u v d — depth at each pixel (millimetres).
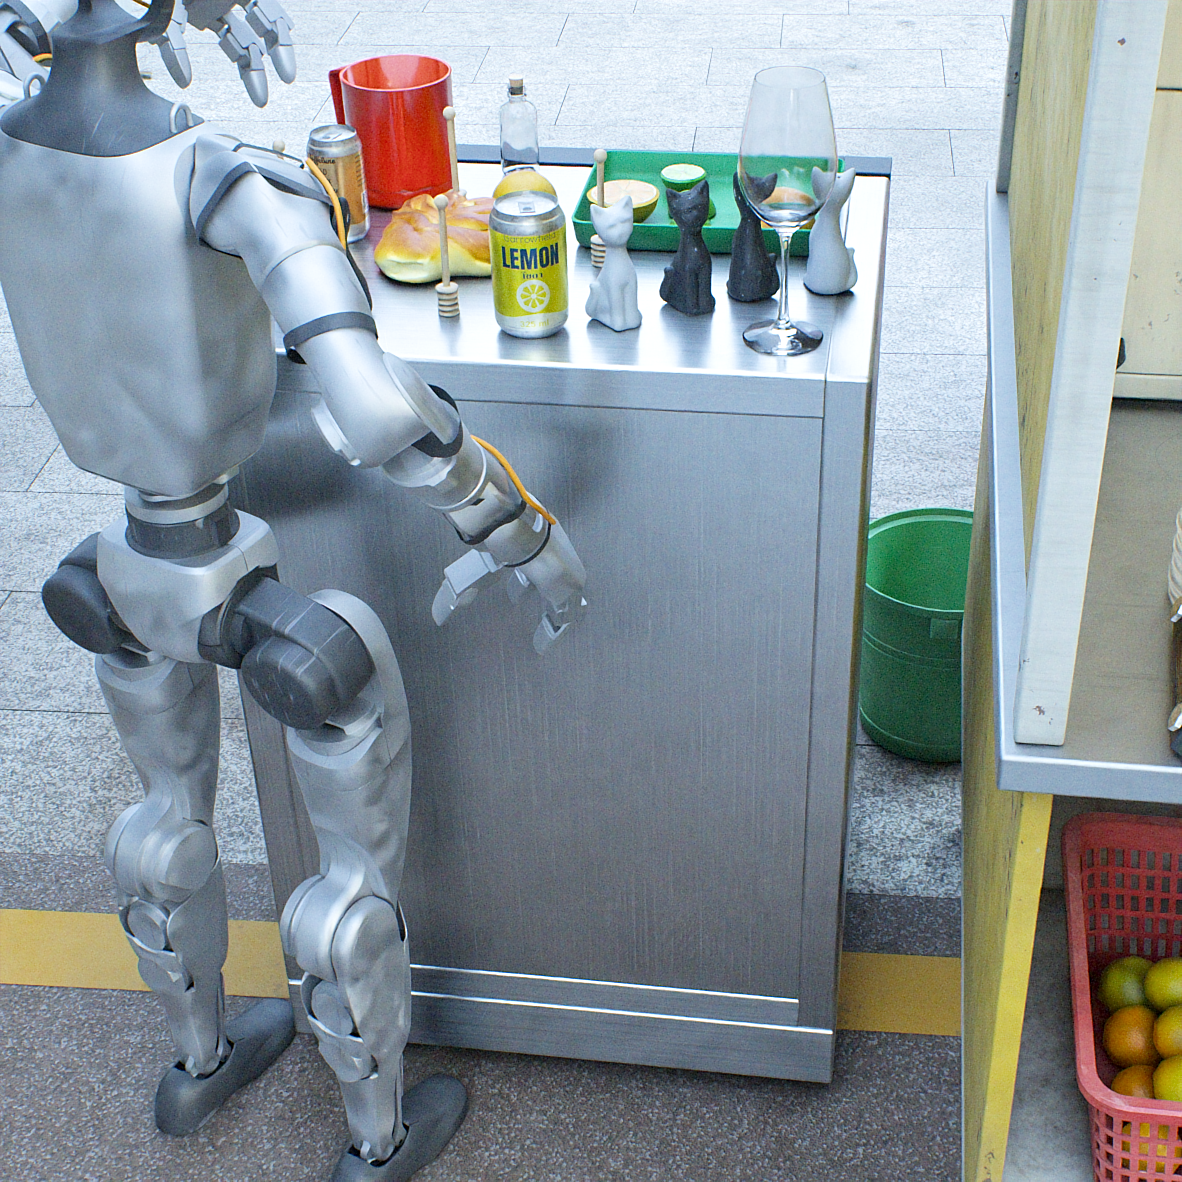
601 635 1772
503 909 1990
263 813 1960
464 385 1641
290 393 1673
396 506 1724
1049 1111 1694
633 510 1690
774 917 1941
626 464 1664
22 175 1406
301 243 1328
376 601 1788
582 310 1702
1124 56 982
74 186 1384
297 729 1689
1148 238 1530
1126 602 1371
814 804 1847
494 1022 2086
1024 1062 1742
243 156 1344
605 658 1787
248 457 1575
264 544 1626
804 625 1733
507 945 2019
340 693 1616
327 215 1372
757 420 1621
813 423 1614
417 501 1718
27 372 1533
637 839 1908
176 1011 2023
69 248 1414
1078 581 1162
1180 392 1602
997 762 1243
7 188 1420
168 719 1809
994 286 1819
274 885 2017
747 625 1742
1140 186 1020
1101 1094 1489
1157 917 1797
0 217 1440
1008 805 1395
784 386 1597
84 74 1372
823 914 1926
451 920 2011
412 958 2051
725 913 1948
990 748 1645
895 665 2484
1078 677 1298
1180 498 1489
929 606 2665
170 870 1867
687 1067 2081
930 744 2542
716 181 1937
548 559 1535
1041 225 1480
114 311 1427
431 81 1918
